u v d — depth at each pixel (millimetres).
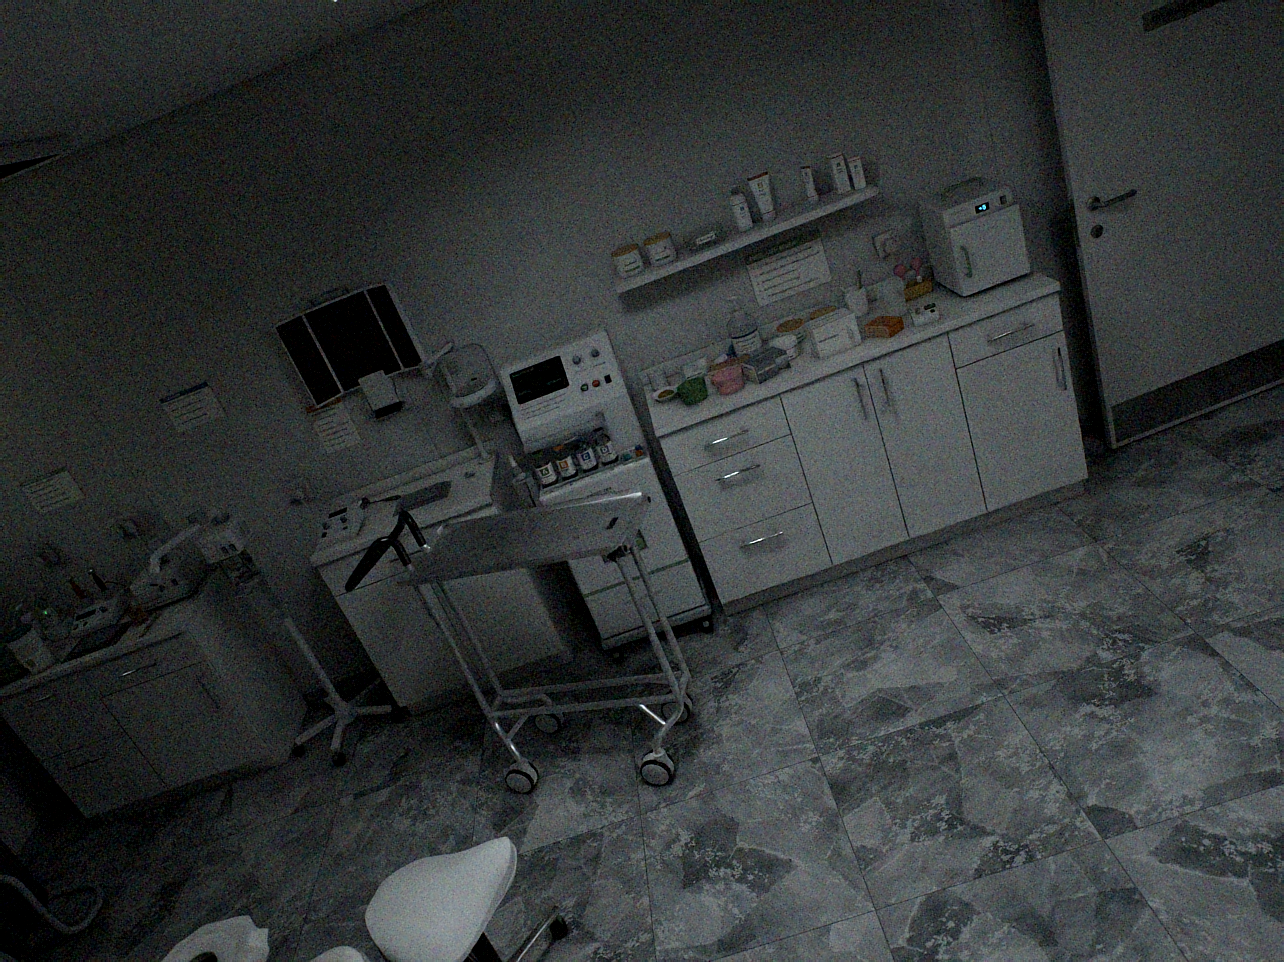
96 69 1958
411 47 3319
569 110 3437
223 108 3361
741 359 3587
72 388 3743
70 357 3694
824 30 3382
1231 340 3786
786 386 3380
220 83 3113
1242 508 3328
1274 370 3864
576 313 3749
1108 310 3666
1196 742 2571
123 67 2066
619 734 3458
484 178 3516
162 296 3619
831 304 3783
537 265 3661
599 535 2832
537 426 3571
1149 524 3430
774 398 3418
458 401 3614
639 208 3597
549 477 3532
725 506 3587
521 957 2584
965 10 3384
